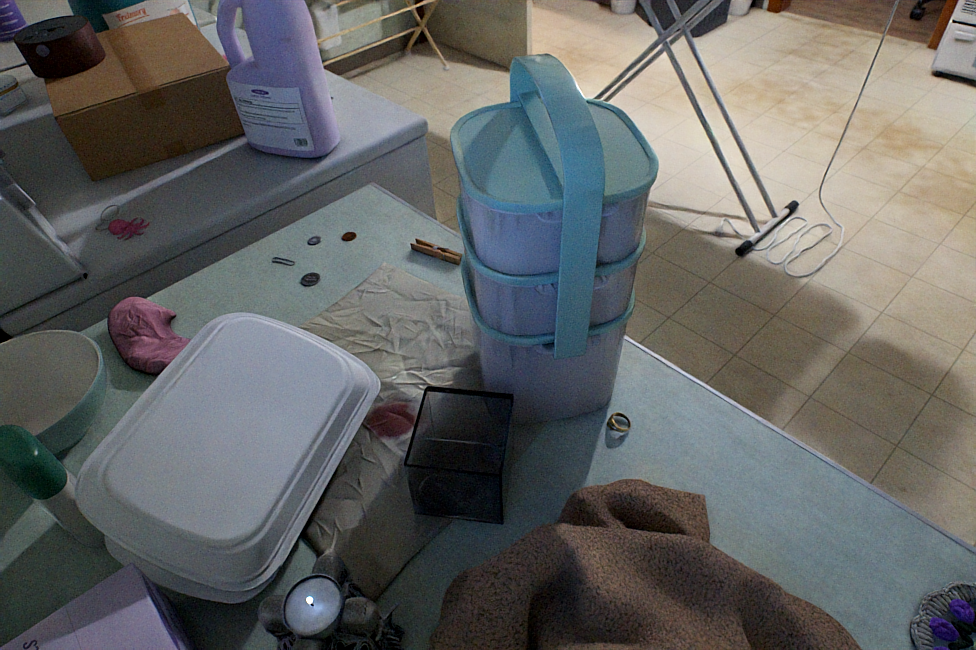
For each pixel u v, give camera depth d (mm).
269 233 949
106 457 454
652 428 591
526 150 468
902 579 481
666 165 2601
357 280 766
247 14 838
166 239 849
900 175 2460
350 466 578
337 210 875
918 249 2143
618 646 390
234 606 494
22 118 1137
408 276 762
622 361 651
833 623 455
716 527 518
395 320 712
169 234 855
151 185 948
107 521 446
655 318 1978
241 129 1037
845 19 3583
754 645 438
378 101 1108
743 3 3646
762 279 2079
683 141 2730
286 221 960
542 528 431
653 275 2122
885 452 1597
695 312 1987
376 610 410
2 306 746
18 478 459
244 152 1005
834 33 3454
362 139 1014
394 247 808
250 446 489
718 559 445
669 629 409
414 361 666
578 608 423
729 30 3561
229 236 905
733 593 436
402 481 564
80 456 603
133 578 436
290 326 594
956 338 1853
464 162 456
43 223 859
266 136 965
